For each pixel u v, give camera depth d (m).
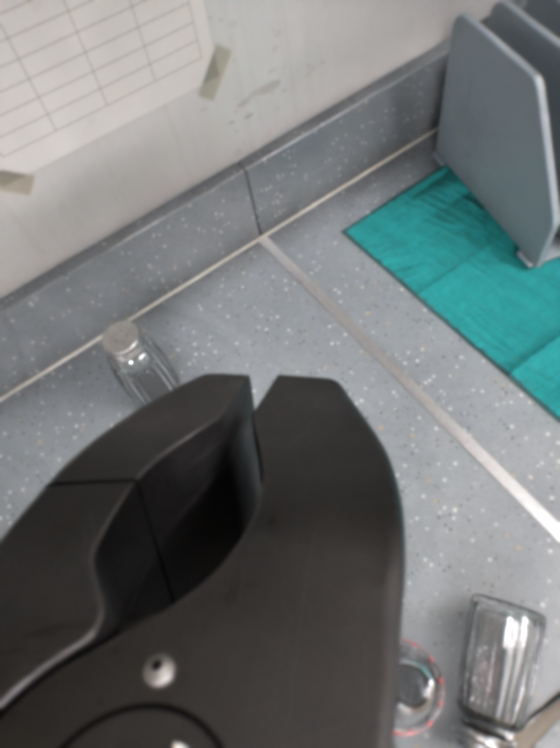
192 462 0.116
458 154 0.628
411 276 0.596
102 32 0.420
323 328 0.578
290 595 0.077
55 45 0.407
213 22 0.468
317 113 0.606
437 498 0.475
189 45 0.468
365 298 0.590
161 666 0.069
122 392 0.570
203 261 0.623
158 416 0.121
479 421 0.505
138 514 0.102
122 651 0.072
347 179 0.673
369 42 0.581
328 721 0.063
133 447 0.109
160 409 0.125
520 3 0.651
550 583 0.431
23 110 0.425
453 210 0.635
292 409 0.122
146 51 0.449
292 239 0.646
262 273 0.626
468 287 0.579
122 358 0.479
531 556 0.443
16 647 0.074
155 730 0.064
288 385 0.135
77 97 0.442
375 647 0.070
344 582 0.078
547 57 0.502
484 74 0.529
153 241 0.561
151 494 0.105
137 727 0.064
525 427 0.497
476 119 0.570
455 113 0.602
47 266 0.537
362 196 0.666
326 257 0.626
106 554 0.091
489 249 0.599
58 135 0.455
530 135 0.501
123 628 0.089
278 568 0.081
